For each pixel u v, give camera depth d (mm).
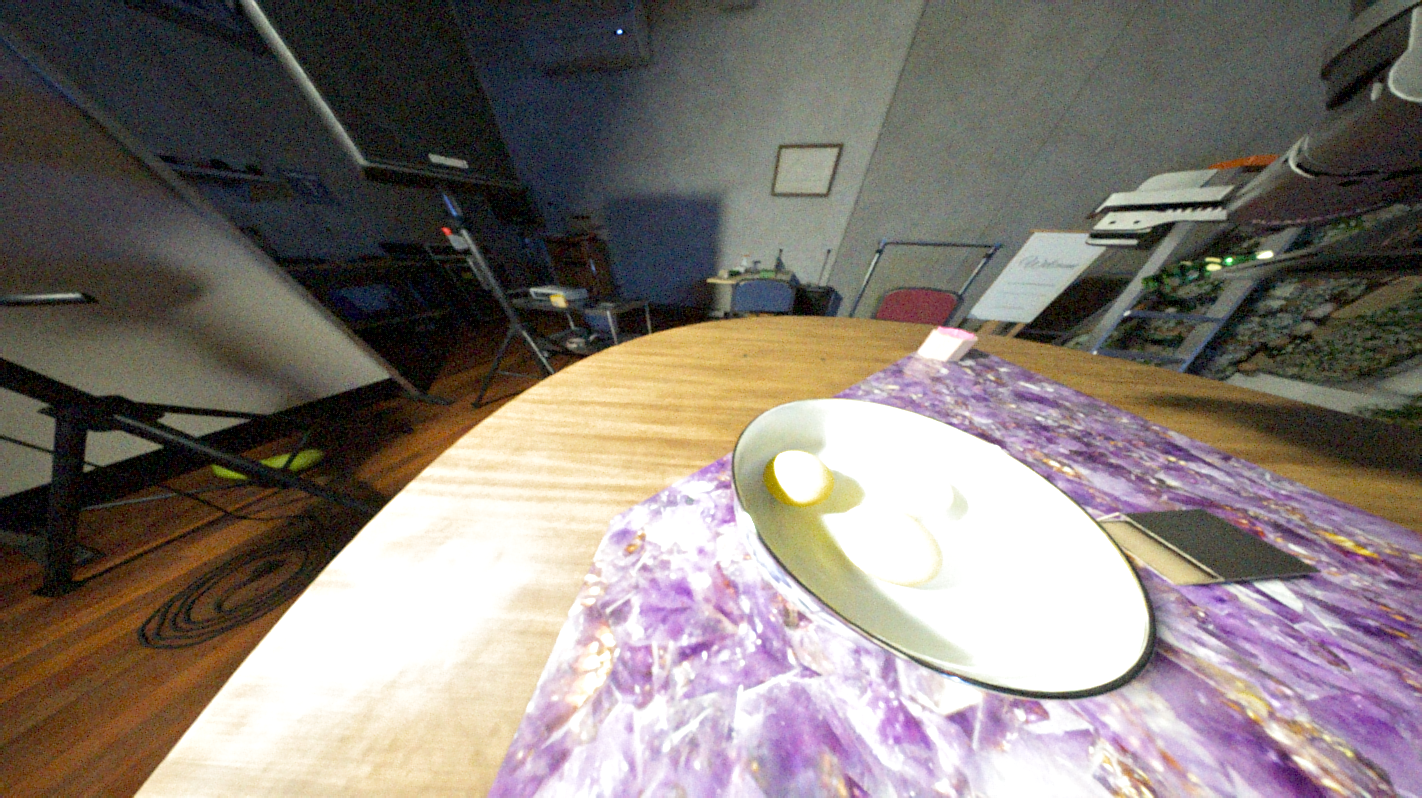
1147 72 1660
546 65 2212
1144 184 199
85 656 556
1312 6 1420
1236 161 1079
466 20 2213
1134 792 122
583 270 3207
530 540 213
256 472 647
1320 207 137
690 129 2362
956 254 2521
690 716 136
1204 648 168
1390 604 195
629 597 181
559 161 2774
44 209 664
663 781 120
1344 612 189
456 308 2535
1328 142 115
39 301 462
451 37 621
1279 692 152
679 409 388
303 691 139
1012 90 1819
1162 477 302
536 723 133
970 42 1730
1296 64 1536
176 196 798
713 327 771
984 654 146
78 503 598
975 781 123
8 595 641
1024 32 1662
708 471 285
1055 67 1721
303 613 167
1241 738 137
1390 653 170
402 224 2424
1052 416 411
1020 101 1842
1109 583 138
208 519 825
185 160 1539
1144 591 128
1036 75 1757
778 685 147
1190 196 176
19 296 452
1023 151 1993
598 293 3093
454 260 2304
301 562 728
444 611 171
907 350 666
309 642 155
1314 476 320
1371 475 326
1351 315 1591
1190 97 1684
